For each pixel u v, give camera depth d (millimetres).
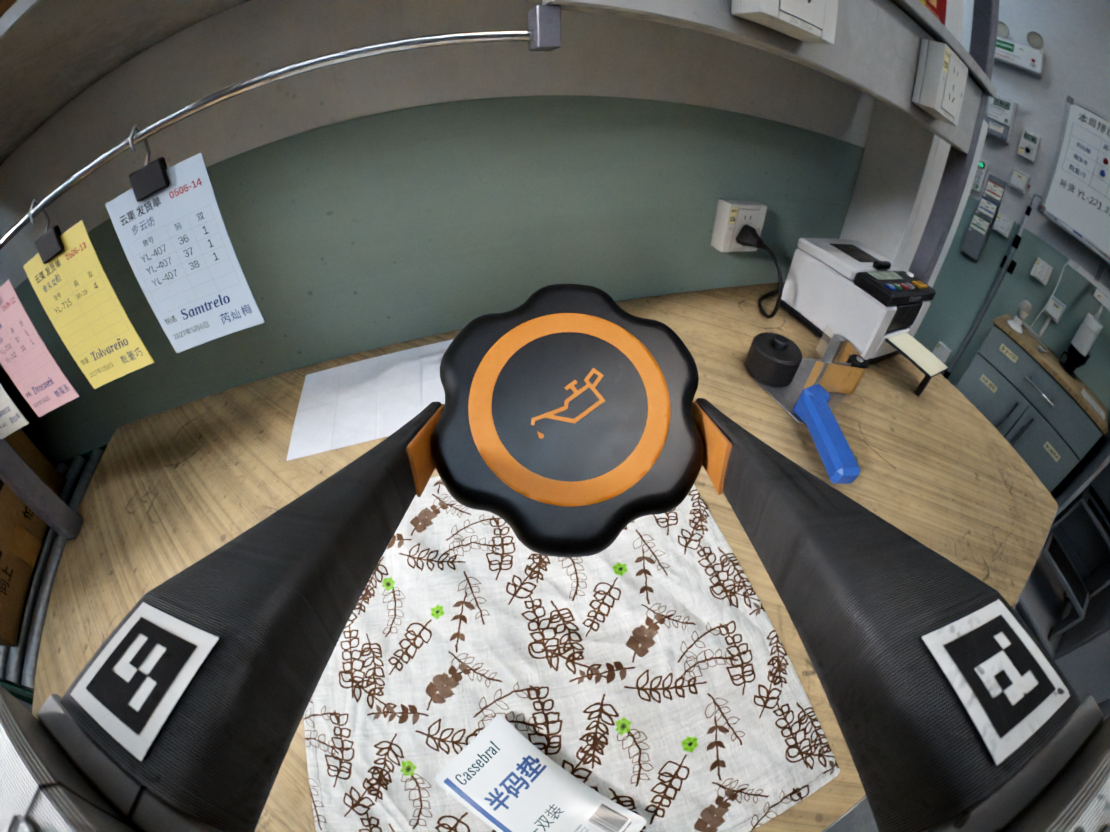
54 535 278
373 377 493
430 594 290
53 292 138
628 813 165
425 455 87
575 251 548
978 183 860
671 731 210
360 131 345
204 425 430
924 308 459
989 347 921
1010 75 453
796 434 410
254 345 467
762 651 245
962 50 170
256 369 492
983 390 980
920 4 138
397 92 329
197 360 439
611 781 187
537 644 262
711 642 256
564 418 87
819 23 154
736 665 240
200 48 192
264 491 357
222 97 135
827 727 191
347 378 493
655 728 213
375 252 453
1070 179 425
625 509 82
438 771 190
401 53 298
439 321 556
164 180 148
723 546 316
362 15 251
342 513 55
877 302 430
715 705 220
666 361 92
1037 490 301
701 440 87
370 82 310
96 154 193
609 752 202
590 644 262
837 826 459
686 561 308
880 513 323
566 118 408
